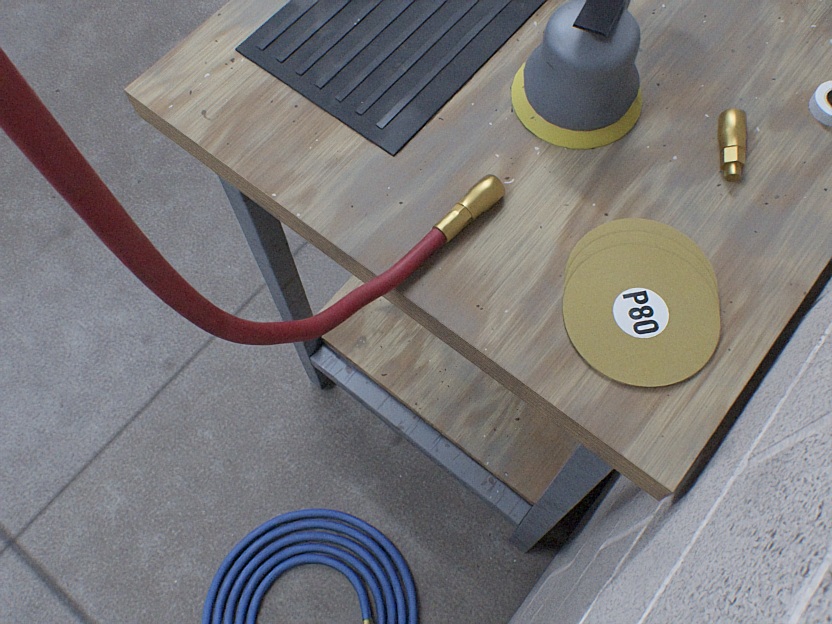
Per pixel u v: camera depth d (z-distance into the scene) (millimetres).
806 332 569
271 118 698
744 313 610
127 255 336
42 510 1428
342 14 744
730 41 724
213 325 435
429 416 1260
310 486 1436
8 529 1415
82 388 1525
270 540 1387
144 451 1470
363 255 638
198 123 698
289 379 1524
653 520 632
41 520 1421
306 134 690
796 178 660
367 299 598
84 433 1487
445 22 737
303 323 546
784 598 263
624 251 630
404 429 1270
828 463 317
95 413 1503
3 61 230
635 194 657
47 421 1498
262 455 1462
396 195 662
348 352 1309
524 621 1078
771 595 275
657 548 533
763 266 627
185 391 1518
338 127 693
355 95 703
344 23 739
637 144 678
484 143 682
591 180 664
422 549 1385
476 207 635
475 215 637
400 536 1396
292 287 1101
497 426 1251
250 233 949
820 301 623
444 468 1264
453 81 708
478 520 1404
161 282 368
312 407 1499
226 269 1628
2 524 1419
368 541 1378
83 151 1760
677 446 567
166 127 714
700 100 696
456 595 1352
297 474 1446
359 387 1302
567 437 1241
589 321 605
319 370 1412
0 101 237
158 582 1372
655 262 625
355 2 750
